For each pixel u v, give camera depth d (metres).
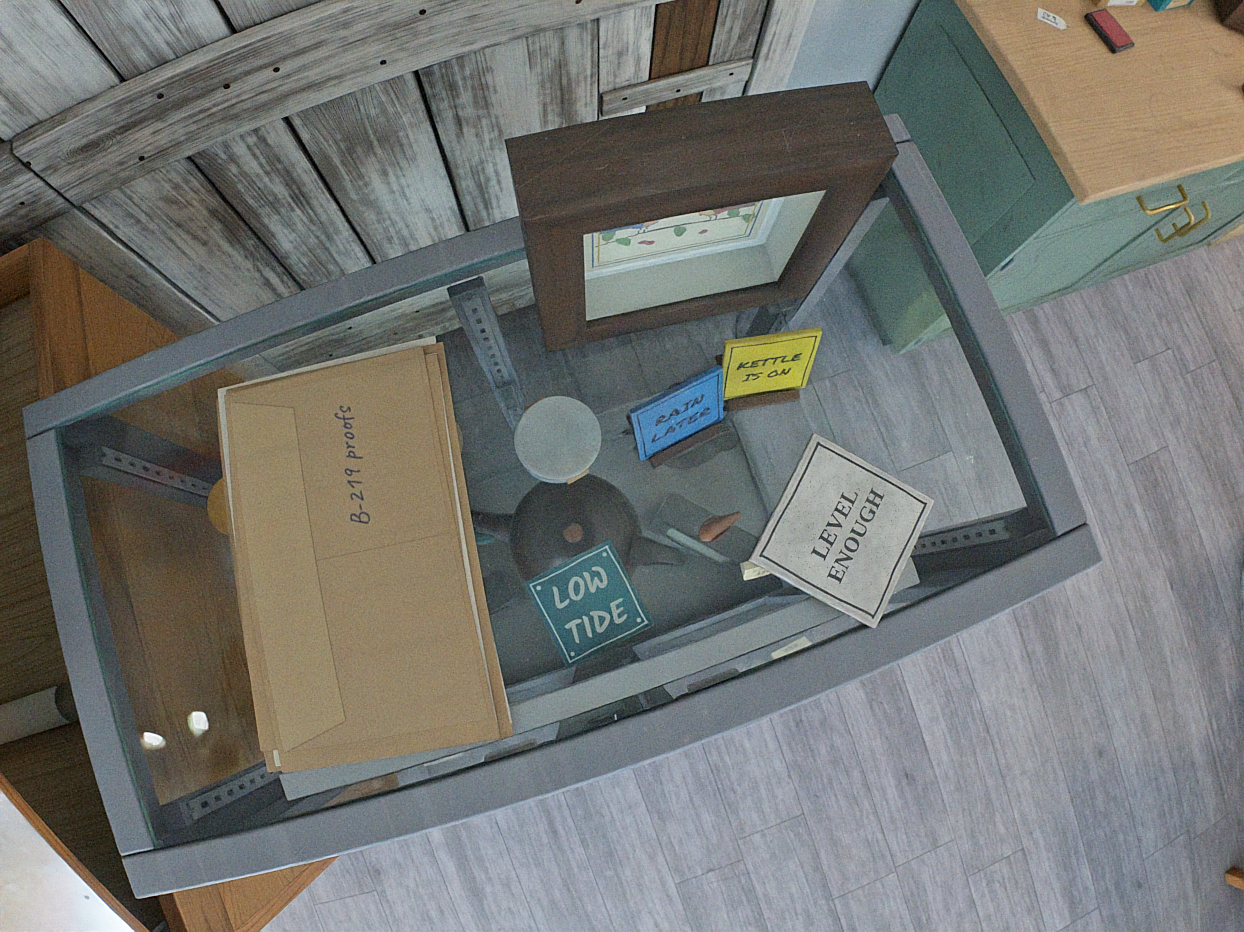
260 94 0.795
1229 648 1.577
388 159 1.055
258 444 0.542
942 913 1.471
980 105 1.054
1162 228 1.318
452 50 0.847
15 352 0.808
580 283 0.456
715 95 1.182
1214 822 1.483
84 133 0.726
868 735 1.564
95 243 0.947
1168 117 0.922
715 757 1.561
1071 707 1.563
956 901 1.476
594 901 1.497
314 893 1.498
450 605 0.518
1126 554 1.635
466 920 1.488
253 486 0.536
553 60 0.962
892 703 1.578
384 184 1.111
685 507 1.234
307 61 0.776
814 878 1.499
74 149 0.740
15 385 0.799
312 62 0.781
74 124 0.706
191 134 0.808
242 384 0.559
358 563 0.524
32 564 0.754
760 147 0.374
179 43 0.699
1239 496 1.659
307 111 0.892
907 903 1.480
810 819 1.528
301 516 0.531
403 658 0.510
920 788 1.536
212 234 1.055
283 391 0.550
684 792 1.546
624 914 1.490
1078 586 1.622
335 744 0.498
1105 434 1.698
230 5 0.684
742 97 0.380
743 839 1.522
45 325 0.736
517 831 1.531
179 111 0.764
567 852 1.521
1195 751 1.526
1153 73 0.940
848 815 1.528
